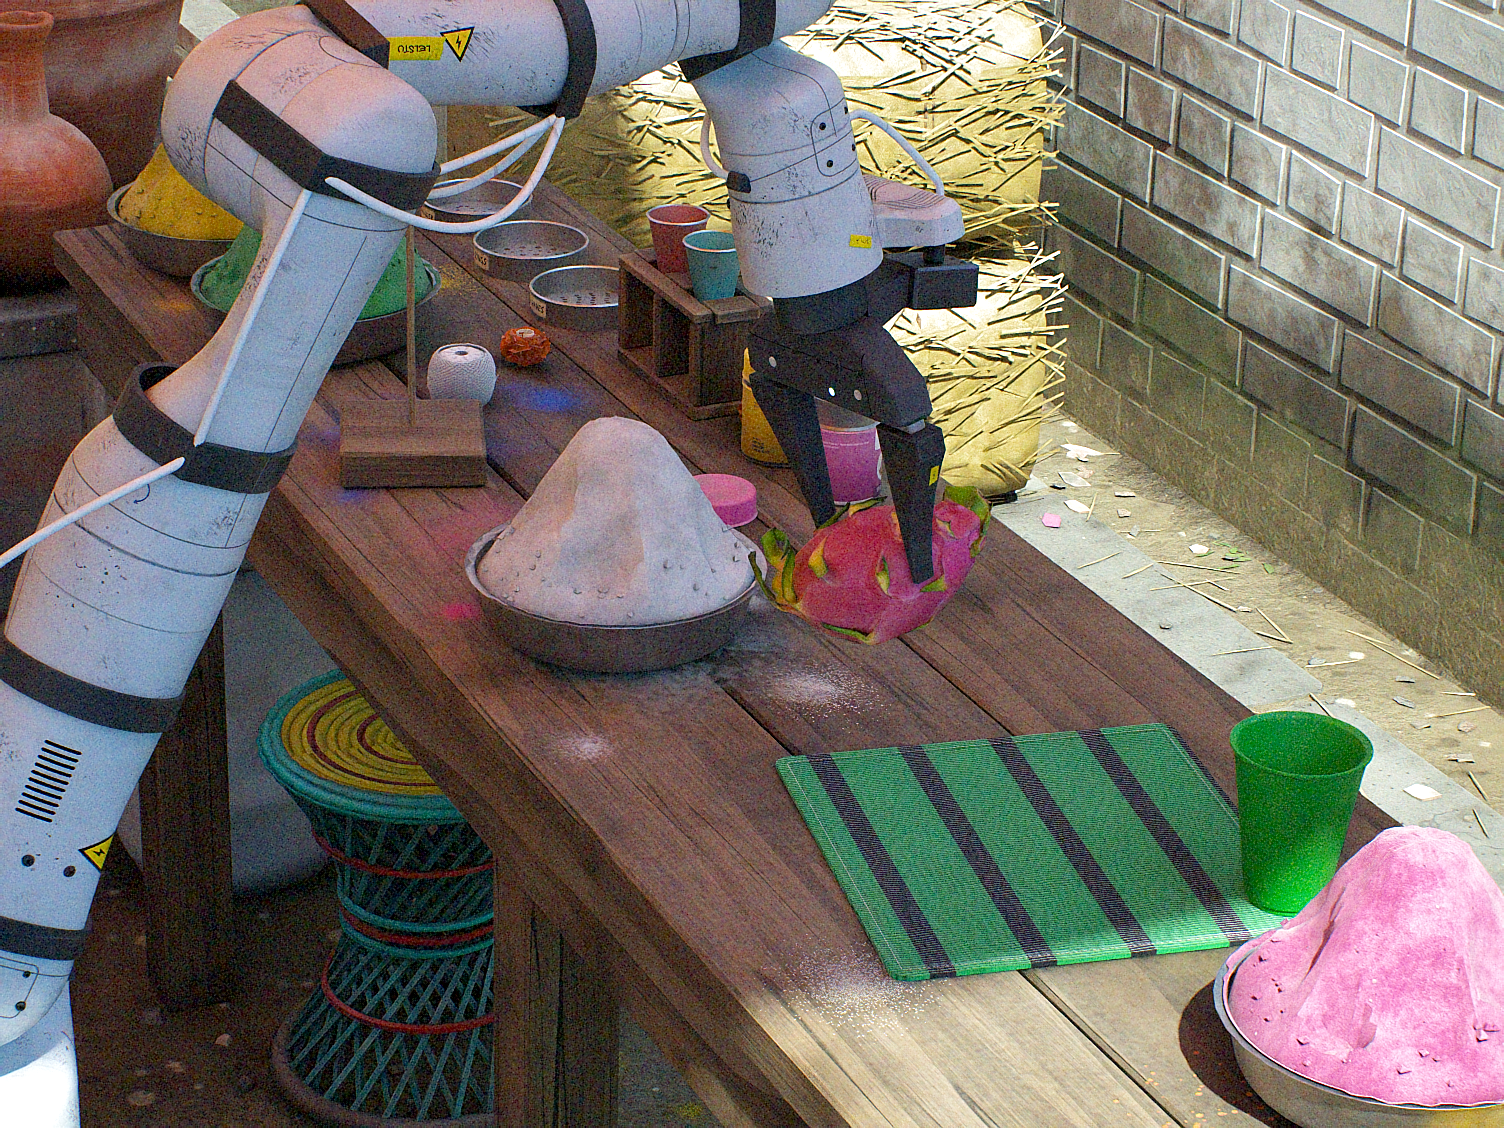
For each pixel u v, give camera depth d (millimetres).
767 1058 1990
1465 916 1859
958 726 2333
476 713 2344
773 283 1830
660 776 2256
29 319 3598
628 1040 3391
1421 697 4122
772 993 2018
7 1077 1717
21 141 3597
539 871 2313
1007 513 4576
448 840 3104
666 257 2854
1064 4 4738
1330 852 2086
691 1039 2118
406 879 3159
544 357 2897
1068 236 4819
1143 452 4729
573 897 2263
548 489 2394
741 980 2030
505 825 2359
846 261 1825
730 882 2134
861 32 4232
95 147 3675
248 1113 3256
